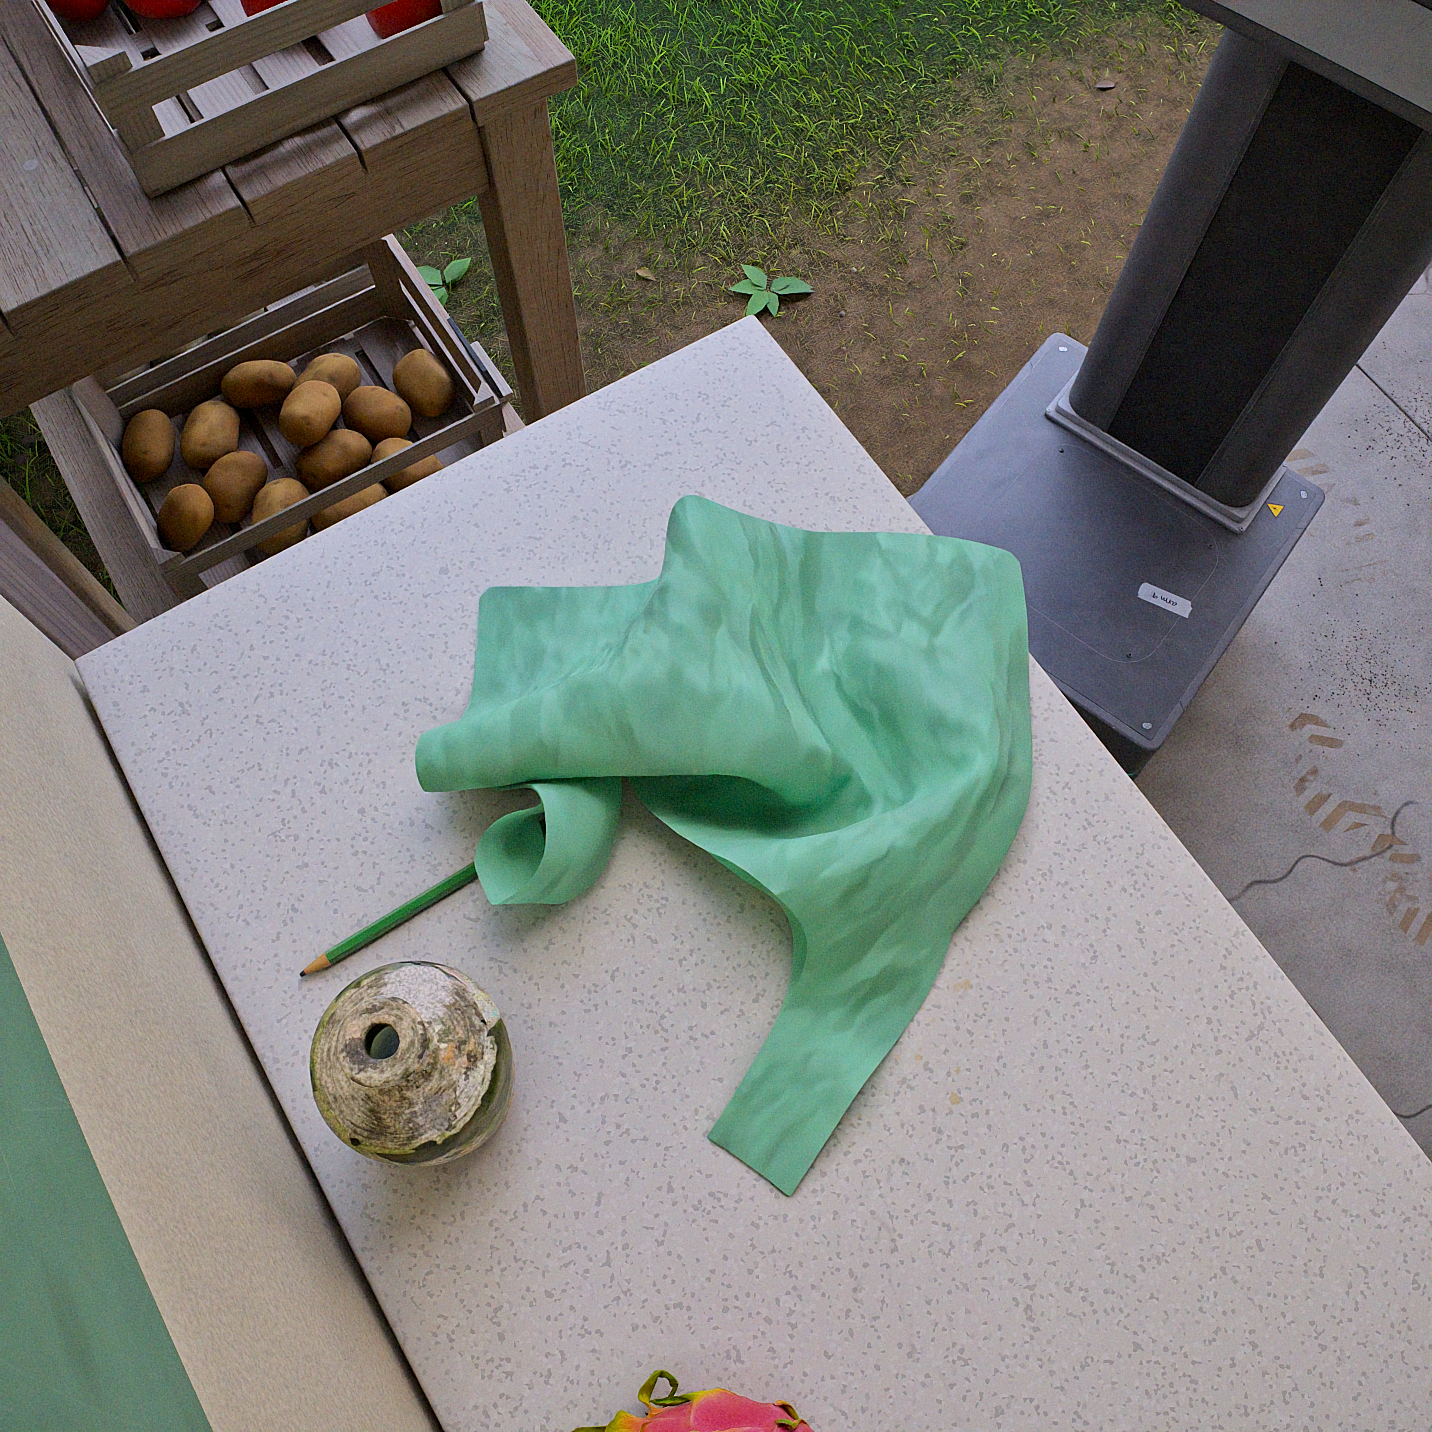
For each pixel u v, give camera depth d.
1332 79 0.696
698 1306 0.545
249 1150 0.515
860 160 1.940
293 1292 0.467
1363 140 0.961
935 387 1.786
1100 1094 0.582
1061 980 0.603
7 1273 0.146
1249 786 1.535
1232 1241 0.556
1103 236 1.905
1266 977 0.604
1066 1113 0.579
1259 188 1.056
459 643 0.673
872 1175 0.567
